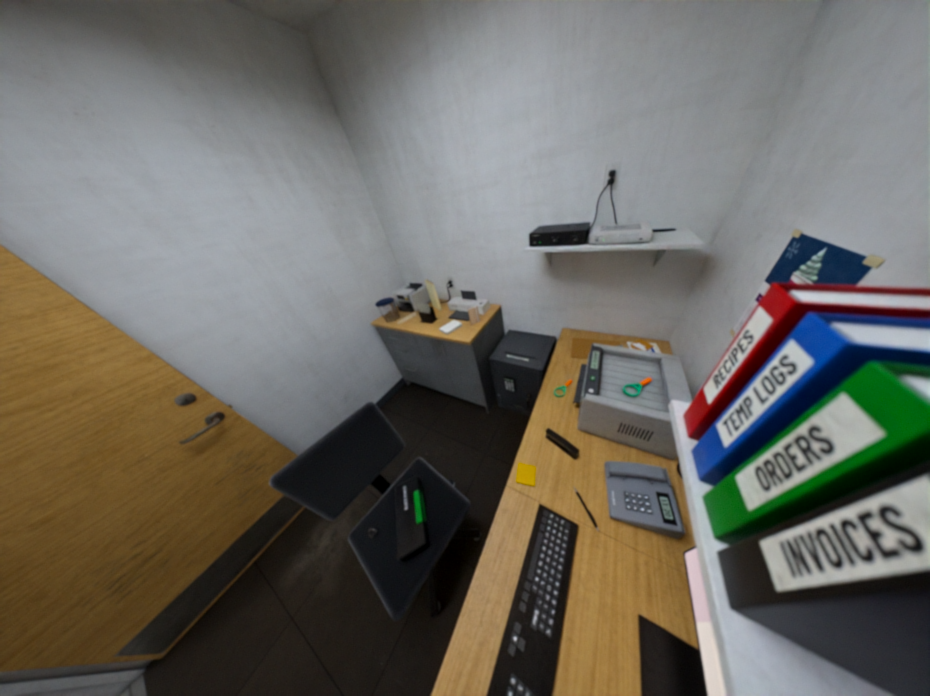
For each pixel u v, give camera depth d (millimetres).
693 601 513
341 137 1584
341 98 1465
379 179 1700
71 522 837
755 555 230
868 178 457
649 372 978
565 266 1461
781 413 236
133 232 947
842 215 496
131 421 911
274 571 1323
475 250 1692
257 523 1350
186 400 1020
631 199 1118
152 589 1037
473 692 525
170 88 971
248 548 1332
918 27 418
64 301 758
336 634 1090
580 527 741
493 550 725
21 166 752
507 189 1344
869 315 217
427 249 1896
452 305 1866
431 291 1899
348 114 1508
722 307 903
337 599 1189
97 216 875
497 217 1470
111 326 838
